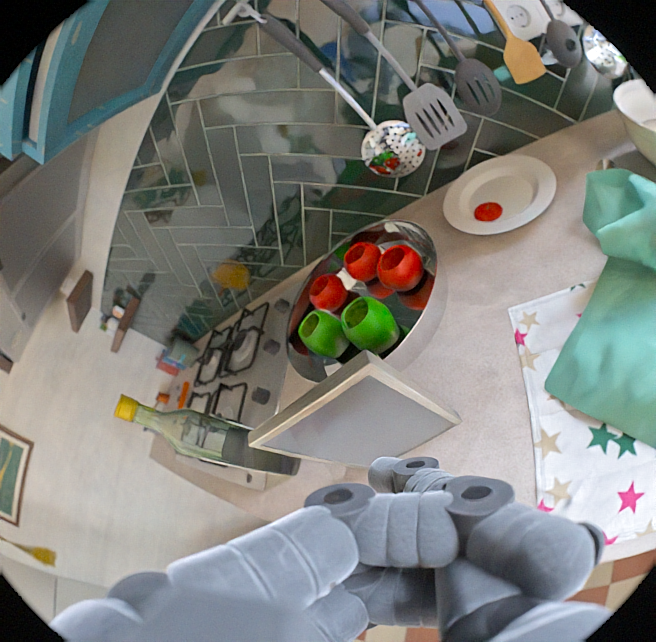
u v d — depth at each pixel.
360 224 0.587
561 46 0.140
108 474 0.940
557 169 0.287
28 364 0.789
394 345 0.391
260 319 0.776
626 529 0.094
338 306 0.518
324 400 0.182
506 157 0.353
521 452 0.207
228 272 0.779
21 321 0.458
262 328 0.708
